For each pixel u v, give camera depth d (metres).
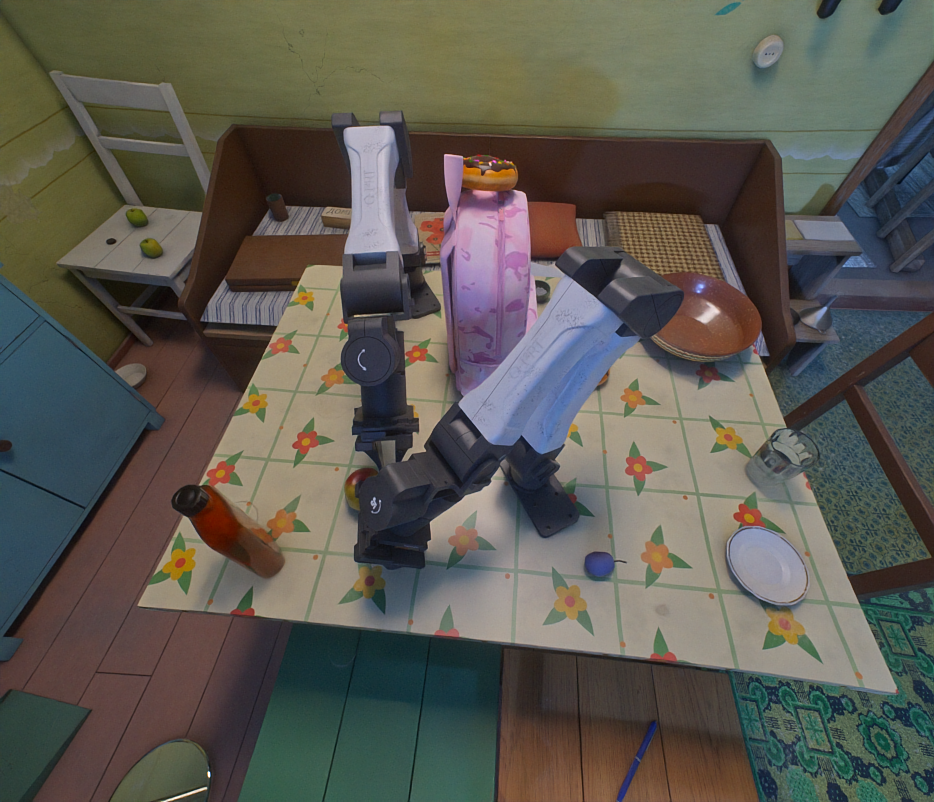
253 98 1.546
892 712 1.145
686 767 0.741
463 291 0.613
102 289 1.678
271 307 1.413
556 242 1.486
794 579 0.621
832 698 1.158
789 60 1.329
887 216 2.328
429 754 0.752
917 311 1.988
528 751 0.753
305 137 1.584
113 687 1.194
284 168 1.686
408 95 1.489
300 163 1.664
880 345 1.867
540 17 1.293
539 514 0.680
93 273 1.592
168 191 1.877
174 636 1.259
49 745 1.131
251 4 1.340
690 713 0.782
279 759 0.753
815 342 1.601
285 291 1.456
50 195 1.585
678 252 1.506
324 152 1.621
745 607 0.610
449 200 0.590
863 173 1.554
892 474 0.815
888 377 1.767
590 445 0.764
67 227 1.644
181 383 1.797
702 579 0.632
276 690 0.808
